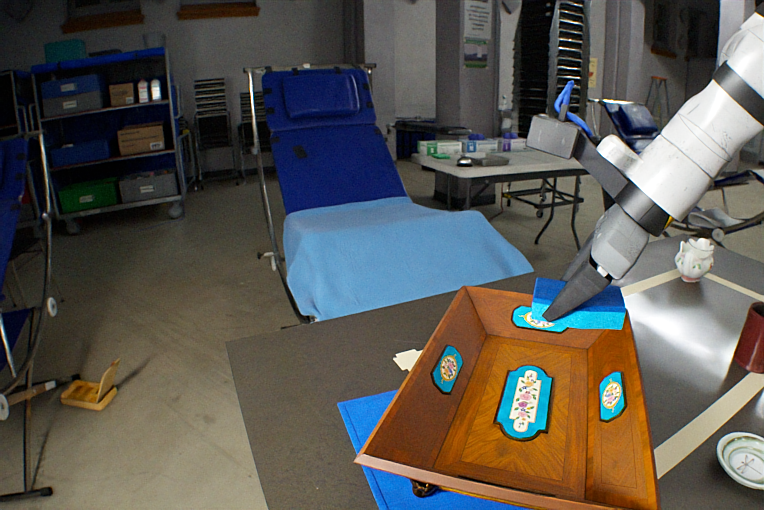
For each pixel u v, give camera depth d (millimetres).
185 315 2322
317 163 1999
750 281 931
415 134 6638
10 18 3930
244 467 1353
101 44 4606
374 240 1334
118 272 2891
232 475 1317
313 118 2118
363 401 595
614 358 562
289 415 570
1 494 1085
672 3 8662
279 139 2022
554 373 592
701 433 499
